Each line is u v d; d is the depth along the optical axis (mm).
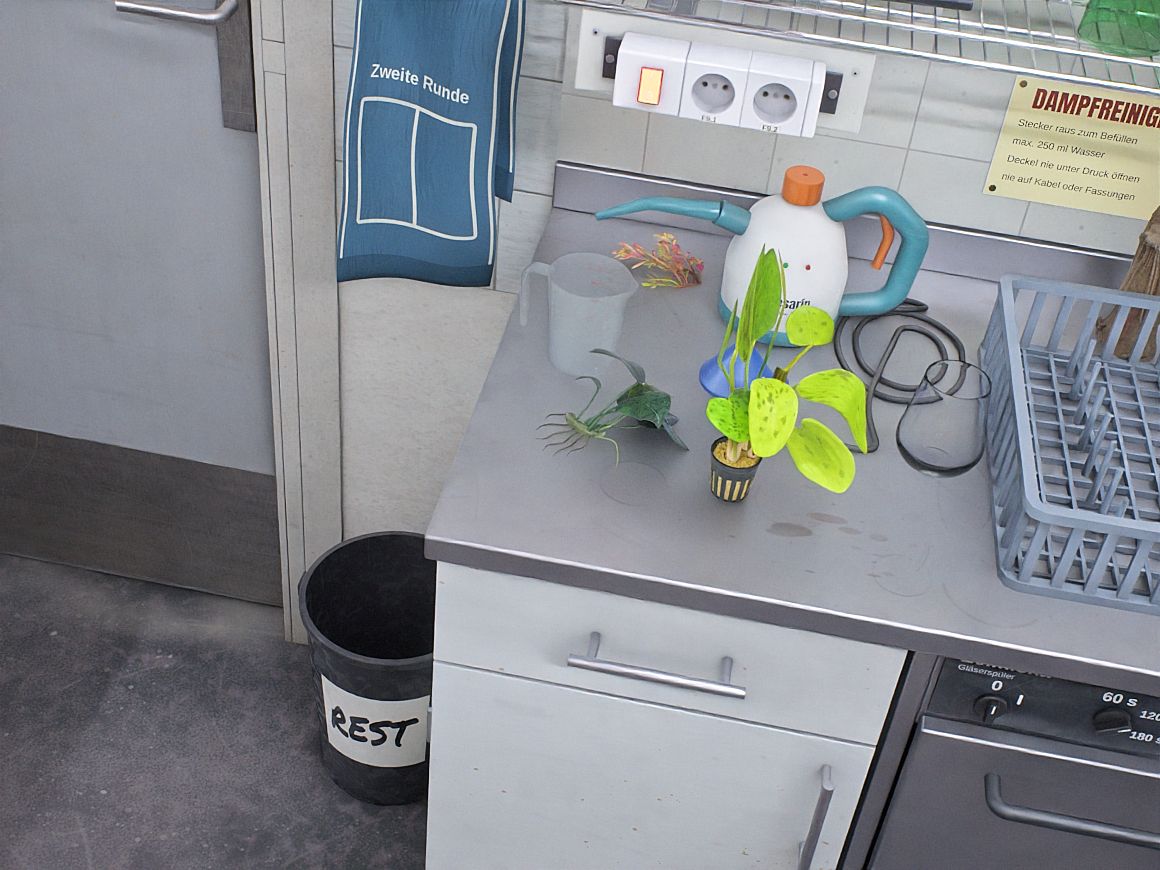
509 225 1868
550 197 1834
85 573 2507
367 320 2003
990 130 1665
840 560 1369
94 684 2323
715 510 1408
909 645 1323
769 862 1588
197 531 2399
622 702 1473
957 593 1348
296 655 2407
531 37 1708
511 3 1612
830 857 1565
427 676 2007
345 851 2128
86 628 2412
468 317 1971
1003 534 1387
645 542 1364
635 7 1342
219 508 2357
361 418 2112
